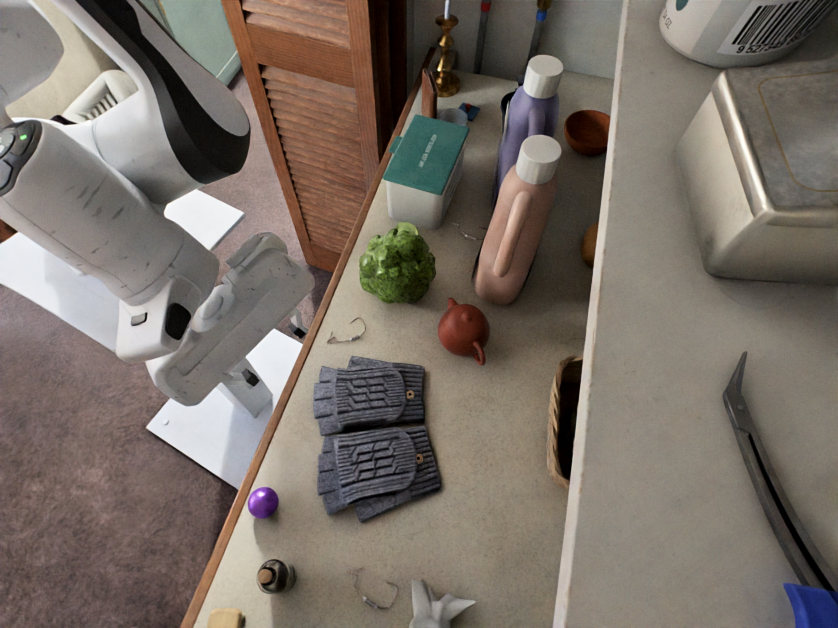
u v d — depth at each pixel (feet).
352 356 2.664
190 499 5.099
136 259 1.354
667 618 0.764
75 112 6.846
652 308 1.040
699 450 0.892
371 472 2.320
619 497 0.851
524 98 2.700
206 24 7.253
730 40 1.377
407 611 2.106
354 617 2.093
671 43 1.482
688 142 1.192
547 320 2.816
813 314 1.036
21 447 5.360
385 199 3.268
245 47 3.837
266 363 5.802
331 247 5.952
